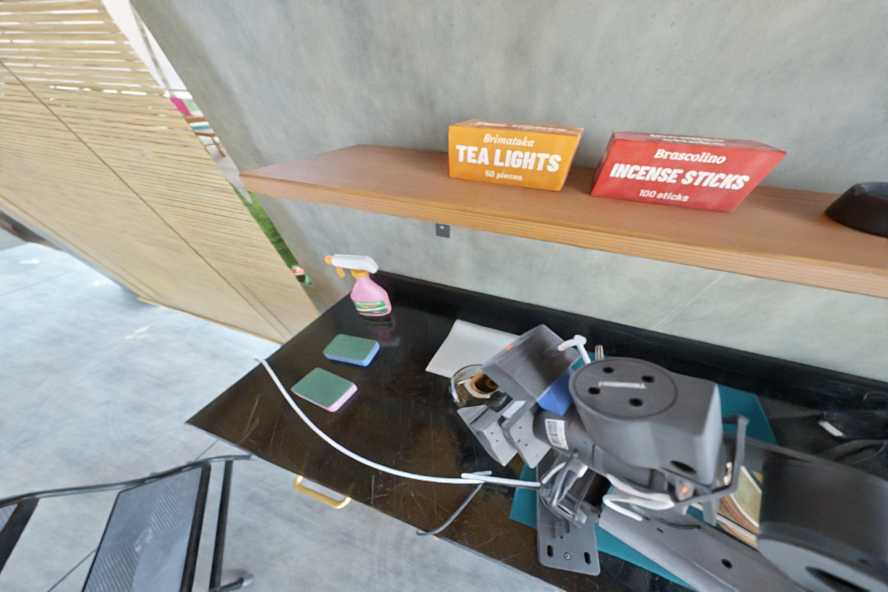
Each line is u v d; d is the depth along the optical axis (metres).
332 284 0.918
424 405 0.525
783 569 0.147
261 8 0.370
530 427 0.244
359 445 0.465
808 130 0.297
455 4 0.308
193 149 0.548
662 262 0.473
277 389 0.542
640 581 0.348
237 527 0.972
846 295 0.419
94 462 1.116
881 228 0.230
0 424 1.221
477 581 0.885
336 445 0.460
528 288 0.631
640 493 0.176
